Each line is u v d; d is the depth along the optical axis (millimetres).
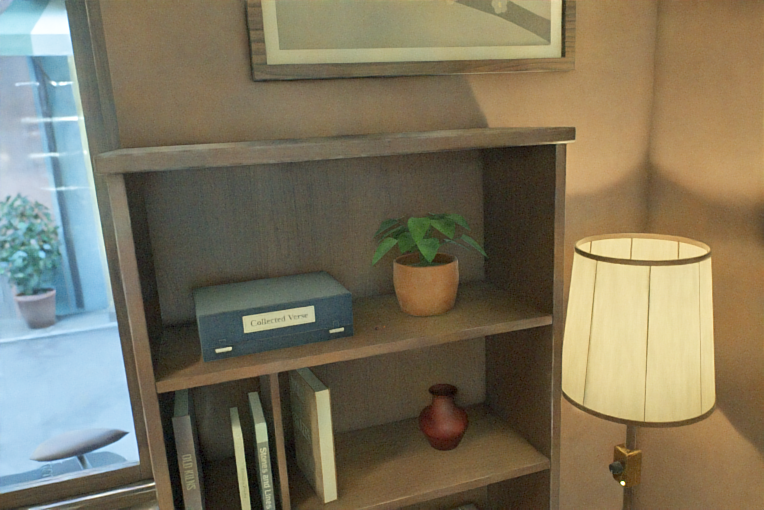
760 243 1238
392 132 1279
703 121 1339
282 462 1053
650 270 1140
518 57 1329
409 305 1168
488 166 1321
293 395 1192
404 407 1408
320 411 1070
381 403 1386
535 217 1161
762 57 1185
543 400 1214
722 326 1355
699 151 1359
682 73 1379
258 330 1012
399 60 1243
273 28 1151
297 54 1175
